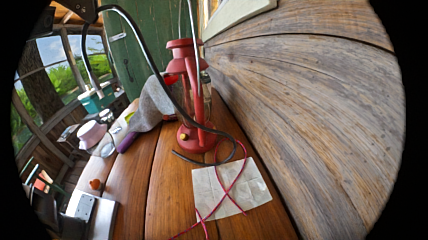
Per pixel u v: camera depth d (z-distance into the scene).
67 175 0.555
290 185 0.149
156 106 0.340
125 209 0.138
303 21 0.076
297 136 0.144
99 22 0.992
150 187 0.192
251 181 0.202
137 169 0.227
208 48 0.766
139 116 0.369
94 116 1.069
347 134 0.057
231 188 0.194
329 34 0.052
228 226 0.130
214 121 0.395
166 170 0.233
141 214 0.138
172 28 0.745
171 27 0.734
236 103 0.404
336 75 0.064
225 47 0.408
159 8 0.568
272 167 0.211
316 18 0.056
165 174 0.223
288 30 0.107
